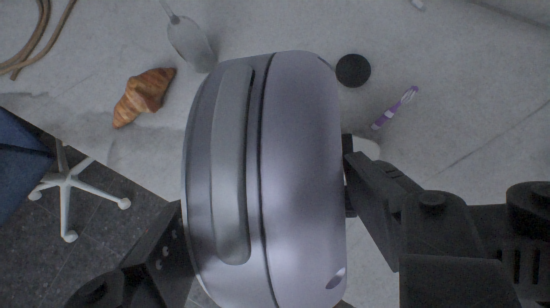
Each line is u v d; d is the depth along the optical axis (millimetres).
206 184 77
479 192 456
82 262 1437
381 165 89
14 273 1453
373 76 508
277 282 78
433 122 483
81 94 547
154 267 69
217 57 539
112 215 1471
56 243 1466
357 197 89
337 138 79
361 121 493
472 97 486
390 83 503
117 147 520
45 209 1507
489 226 52
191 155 80
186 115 521
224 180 72
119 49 560
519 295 51
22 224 1500
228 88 81
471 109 482
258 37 541
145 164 509
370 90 503
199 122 83
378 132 487
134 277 67
